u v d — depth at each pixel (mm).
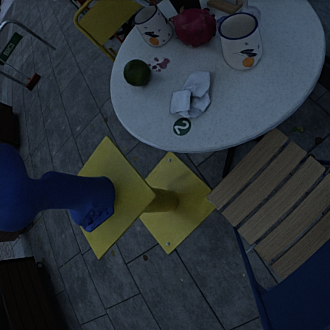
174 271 1101
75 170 1674
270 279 870
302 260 475
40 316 1259
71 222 1573
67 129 1870
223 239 1022
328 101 905
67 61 2246
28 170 2107
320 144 894
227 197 610
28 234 1871
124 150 1457
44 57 2700
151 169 1315
